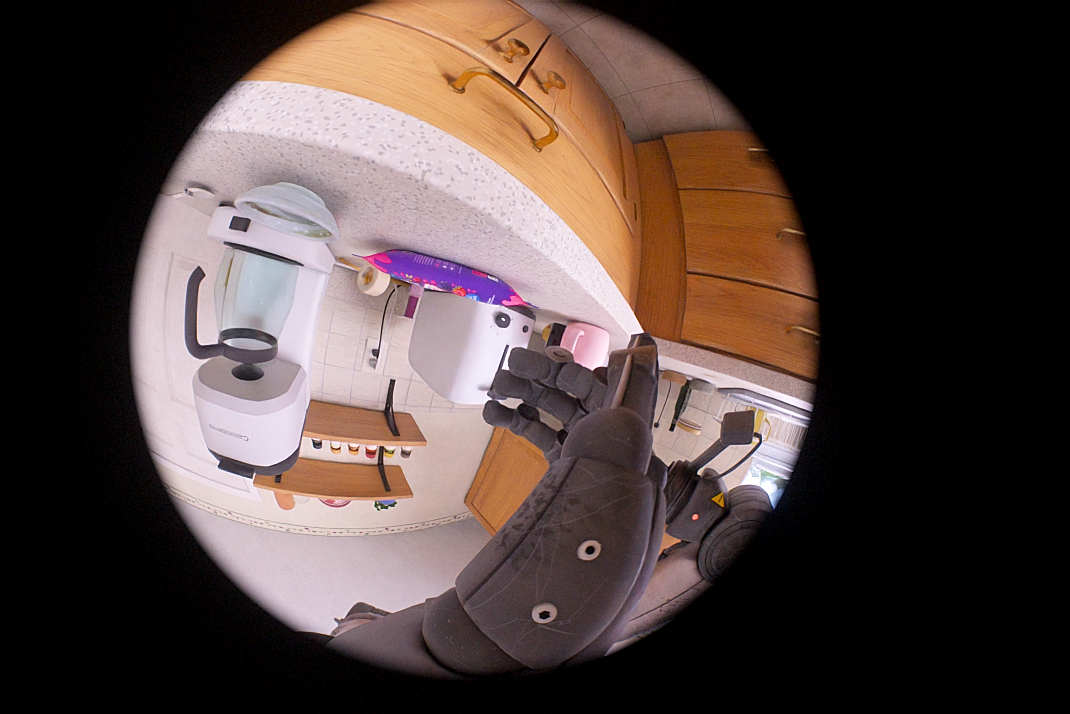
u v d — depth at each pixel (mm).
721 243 200
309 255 170
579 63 159
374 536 771
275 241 122
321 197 96
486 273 217
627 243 290
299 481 420
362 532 725
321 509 584
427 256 204
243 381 148
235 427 108
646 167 367
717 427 375
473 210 96
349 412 600
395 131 58
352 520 686
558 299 229
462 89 86
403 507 856
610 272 253
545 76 121
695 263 269
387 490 601
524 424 85
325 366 572
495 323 325
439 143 71
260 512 364
